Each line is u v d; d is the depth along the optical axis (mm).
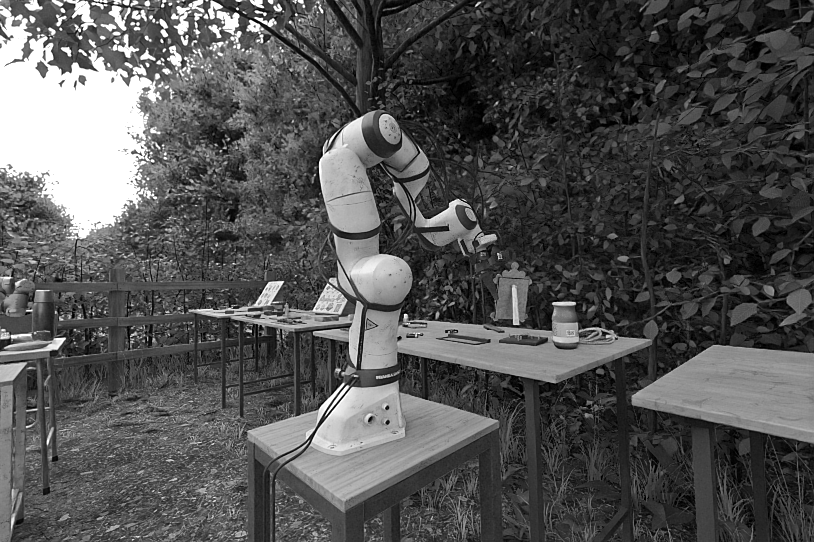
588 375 2198
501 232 2762
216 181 14670
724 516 1323
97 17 3291
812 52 1379
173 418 2729
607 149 2030
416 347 1203
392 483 602
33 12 3027
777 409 564
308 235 4625
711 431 603
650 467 1580
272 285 3855
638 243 2937
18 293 1641
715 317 1458
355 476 604
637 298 1717
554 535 1360
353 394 752
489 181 2547
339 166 763
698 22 2935
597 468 1674
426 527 1435
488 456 810
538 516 867
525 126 6130
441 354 1072
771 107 1616
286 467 677
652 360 1602
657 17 4052
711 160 2010
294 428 817
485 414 2116
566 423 1993
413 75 7259
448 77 6821
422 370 2030
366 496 564
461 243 1166
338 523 546
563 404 2045
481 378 2526
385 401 764
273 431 803
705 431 598
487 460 812
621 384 1258
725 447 1549
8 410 1248
